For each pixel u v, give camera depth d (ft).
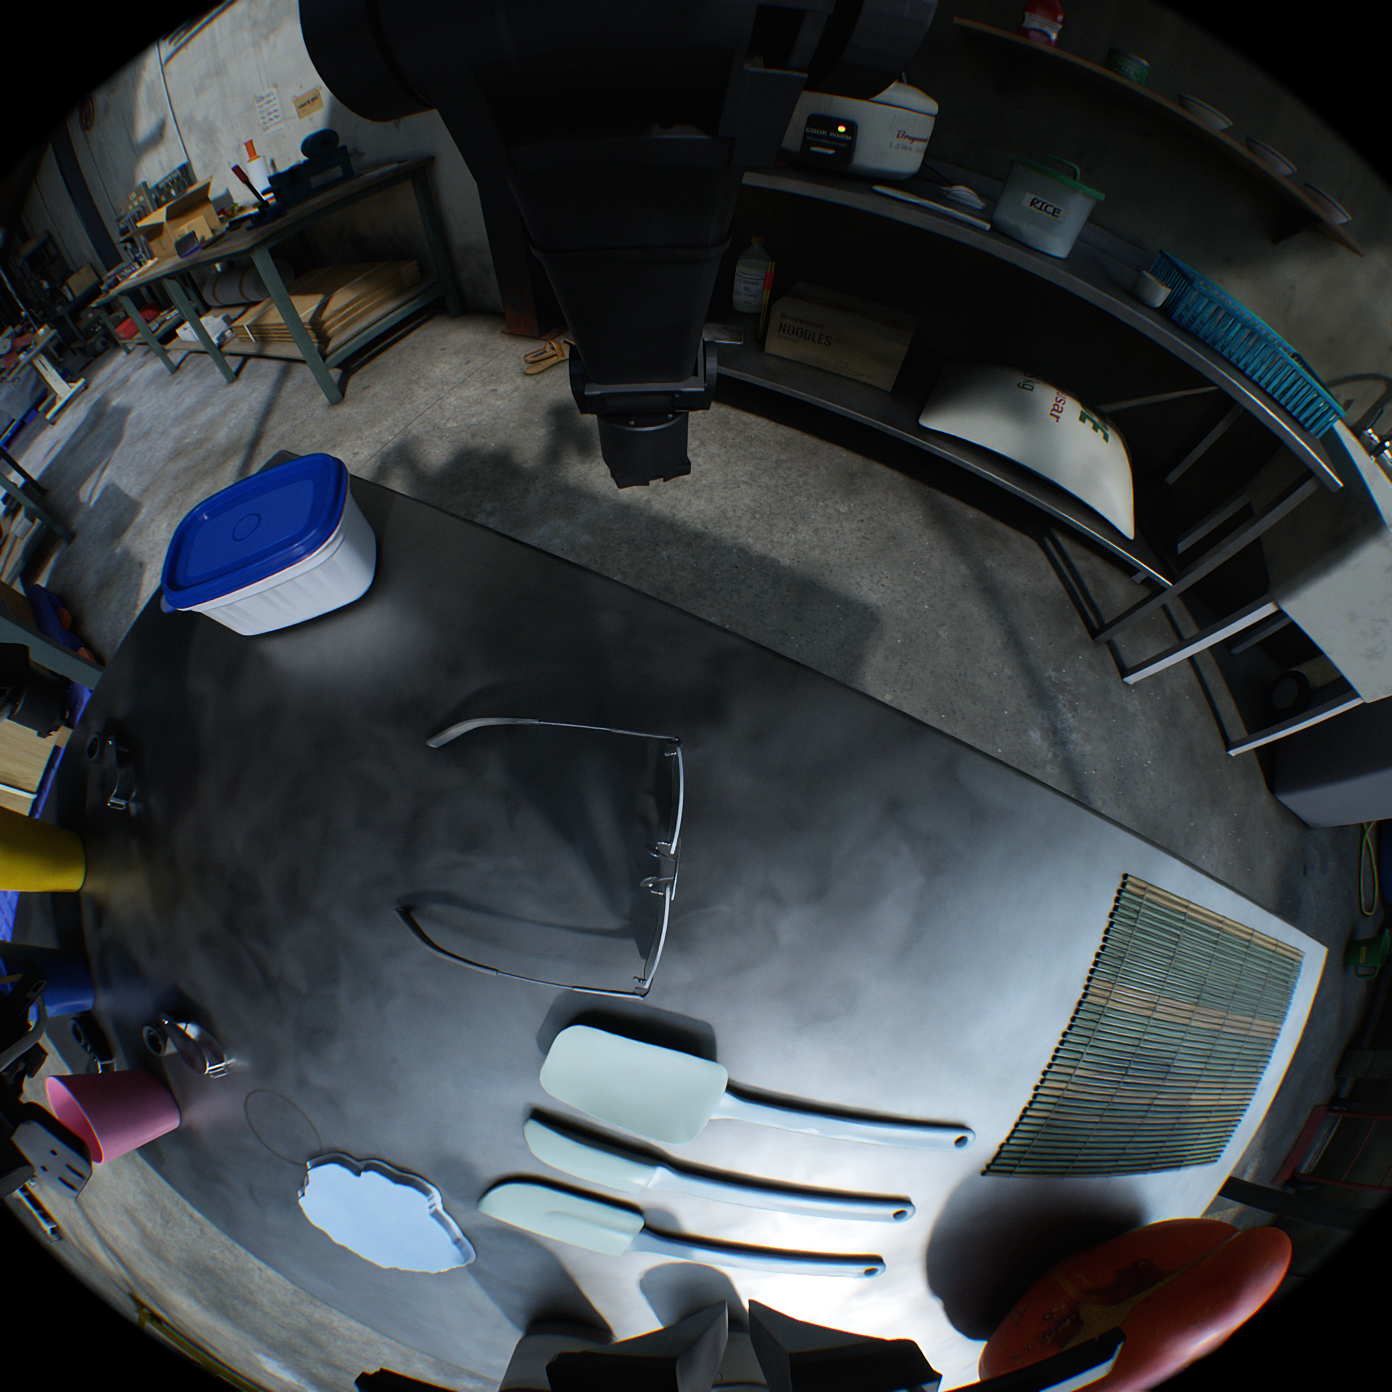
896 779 0.962
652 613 1.067
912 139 1.489
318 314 3.971
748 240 3.441
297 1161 0.581
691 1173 0.671
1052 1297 0.319
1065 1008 0.789
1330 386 1.480
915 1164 0.670
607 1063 0.722
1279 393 1.399
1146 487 3.256
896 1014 0.800
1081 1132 0.655
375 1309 0.381
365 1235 0.499
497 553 1.110
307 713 0.960
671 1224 0.617
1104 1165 0.604
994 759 0.986
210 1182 0.476
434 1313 0.417
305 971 0.769
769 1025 0.793
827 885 0.888
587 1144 0.662
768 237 3.341
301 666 0.998
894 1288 0.512
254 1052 0.679
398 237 4.320
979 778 0.967
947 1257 0.545
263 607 0.901
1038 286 2.651
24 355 3.286
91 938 0.691
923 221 1.697
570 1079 0.703
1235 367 1.531
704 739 0.978
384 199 3.677
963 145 1.812
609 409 0.889
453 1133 0.673
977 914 0.869
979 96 1.323
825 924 0.863
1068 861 0.906
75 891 0.722
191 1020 0.674
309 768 0.919
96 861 0.774
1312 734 2.968
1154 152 0.993
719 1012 0.801
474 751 0.952
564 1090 0.691
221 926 0.777
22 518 3.154
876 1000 0.811
